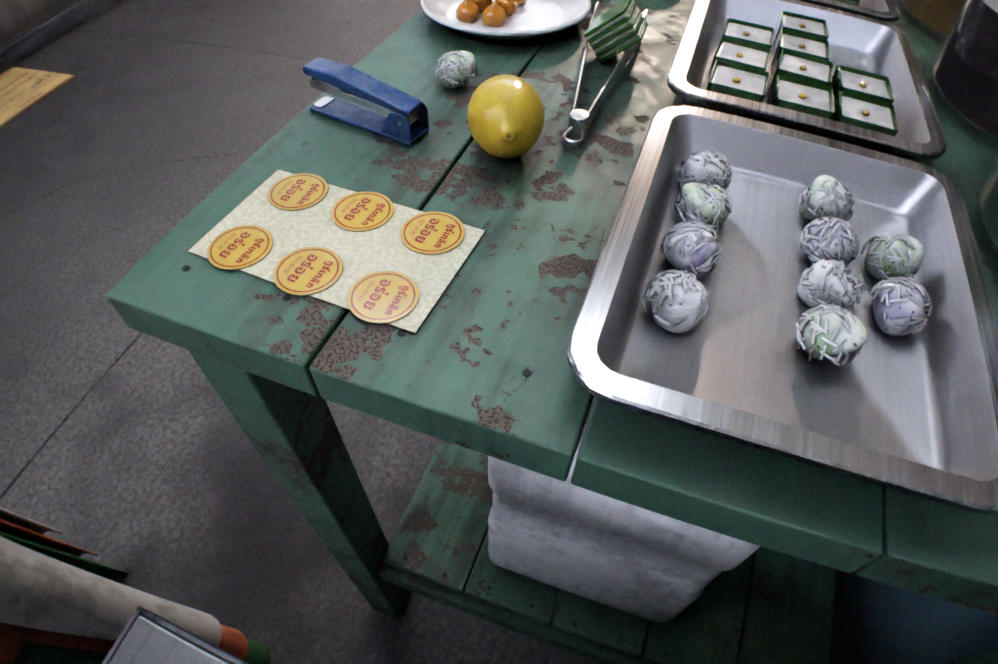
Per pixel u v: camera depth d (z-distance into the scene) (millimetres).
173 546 1000
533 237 359
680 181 382
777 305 320
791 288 329
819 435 233
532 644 918
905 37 504
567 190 390
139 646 258
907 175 362
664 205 372
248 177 394
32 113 1963
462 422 278
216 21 2432
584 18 534
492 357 300
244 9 2512
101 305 1362
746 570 729
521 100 368
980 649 498
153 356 1268
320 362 296
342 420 1176
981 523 243
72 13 2411
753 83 435
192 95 2007
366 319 311
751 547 445
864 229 365
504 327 313
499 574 724
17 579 437
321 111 442
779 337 306
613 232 310
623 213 321
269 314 315
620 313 295
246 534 1021
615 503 465
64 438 1128
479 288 331
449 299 325
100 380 1222
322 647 905
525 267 342
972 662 417
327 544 665
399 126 410
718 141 393
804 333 291
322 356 298
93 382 1218
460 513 774
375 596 832
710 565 489
